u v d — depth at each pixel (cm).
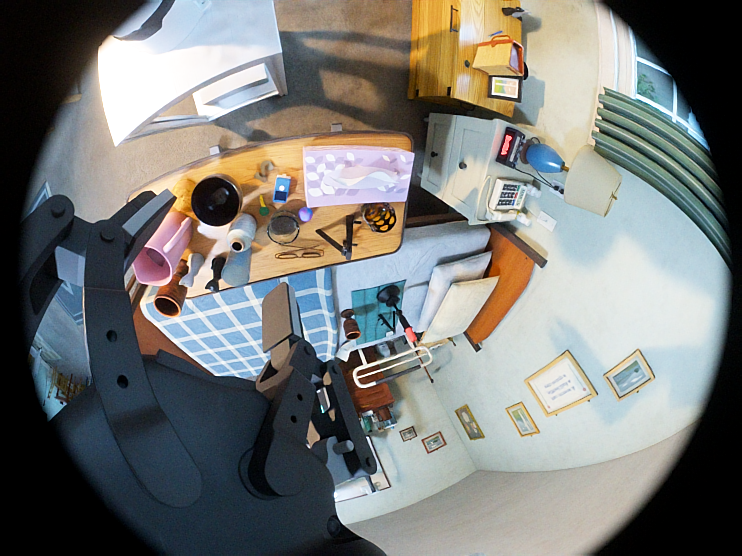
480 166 73.4
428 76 68.5
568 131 52.9
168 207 5.3
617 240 47.4
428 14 43.1
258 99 60.4
